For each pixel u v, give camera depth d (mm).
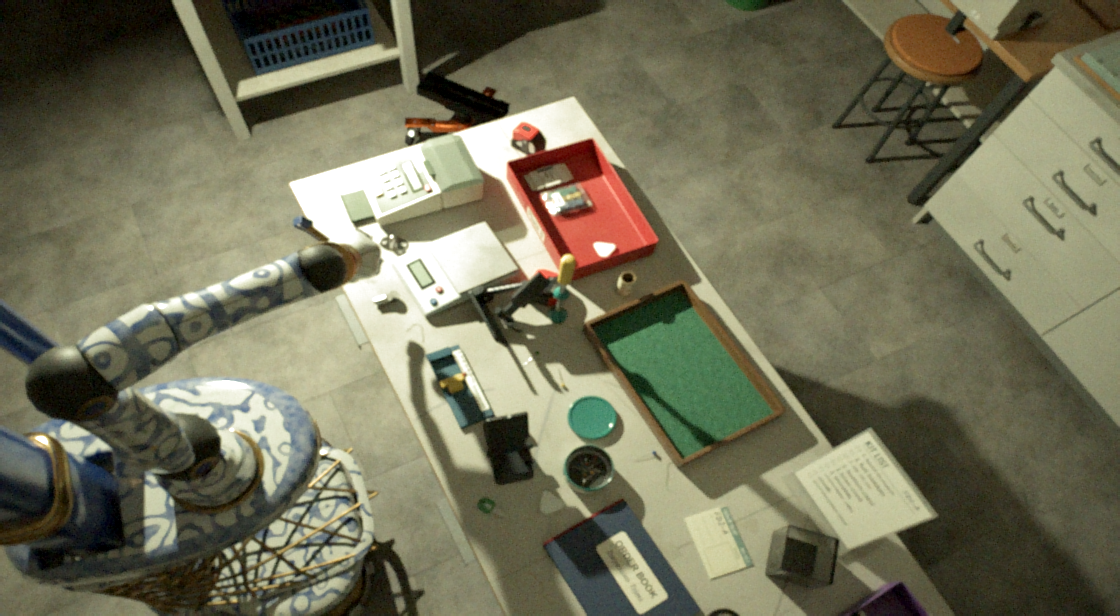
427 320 1411
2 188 2490
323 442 1944
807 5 3215
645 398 1366
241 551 1671
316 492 1867
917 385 2425
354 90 2802
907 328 2520
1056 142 2088
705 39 3072
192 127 2665
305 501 1855
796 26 3149
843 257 2632
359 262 1171
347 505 1862
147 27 2865
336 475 1892
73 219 2458
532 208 1483
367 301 1420
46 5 2879
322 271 1052
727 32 3100
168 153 2606
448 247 1446
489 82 2874
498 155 1604
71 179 2527
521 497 1274
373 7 2759
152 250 2429
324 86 2799
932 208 2593
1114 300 2132
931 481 2280
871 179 2803
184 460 1132
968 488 2279
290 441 1393
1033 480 2307
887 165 2840
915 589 1256
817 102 2960
